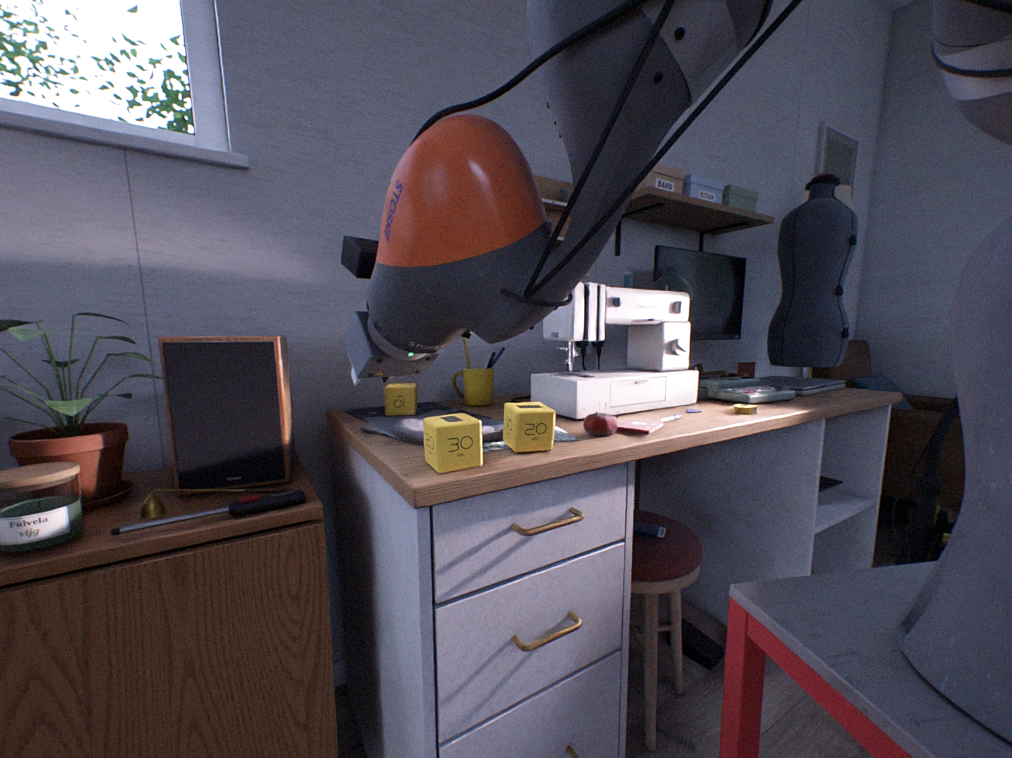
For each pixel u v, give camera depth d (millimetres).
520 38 1248
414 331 399
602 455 702
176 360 711
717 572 1427
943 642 398
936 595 421
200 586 625
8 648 530
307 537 693
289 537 679
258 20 929
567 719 757
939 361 2302
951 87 312
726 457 1368
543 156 1333
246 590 656
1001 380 377
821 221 1605
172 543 613
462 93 1177
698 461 1454
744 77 1788
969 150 2160
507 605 658
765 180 1950
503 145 317
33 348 811
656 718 1081
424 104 1128
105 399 871
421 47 1108
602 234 330
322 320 1060
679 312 1080
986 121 304
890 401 1308
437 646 603
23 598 531
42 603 541
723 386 1207
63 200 809
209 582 630
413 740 655
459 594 611
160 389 913
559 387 953
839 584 556
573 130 295
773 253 2054
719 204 1443
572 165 321
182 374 717
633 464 773
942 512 2310
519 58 1253
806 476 1178
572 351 1004
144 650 600
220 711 658
